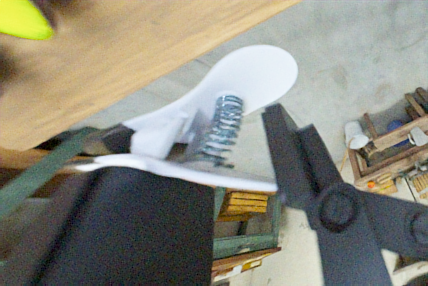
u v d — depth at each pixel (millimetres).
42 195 849
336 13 785
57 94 173
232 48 759
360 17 834
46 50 146
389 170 1294
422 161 1407
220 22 170
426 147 1316
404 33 984
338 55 957
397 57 1108
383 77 1210
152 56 173
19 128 185
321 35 840
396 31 958
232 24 174
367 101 1364
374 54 1031
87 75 169
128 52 165
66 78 165
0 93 141
